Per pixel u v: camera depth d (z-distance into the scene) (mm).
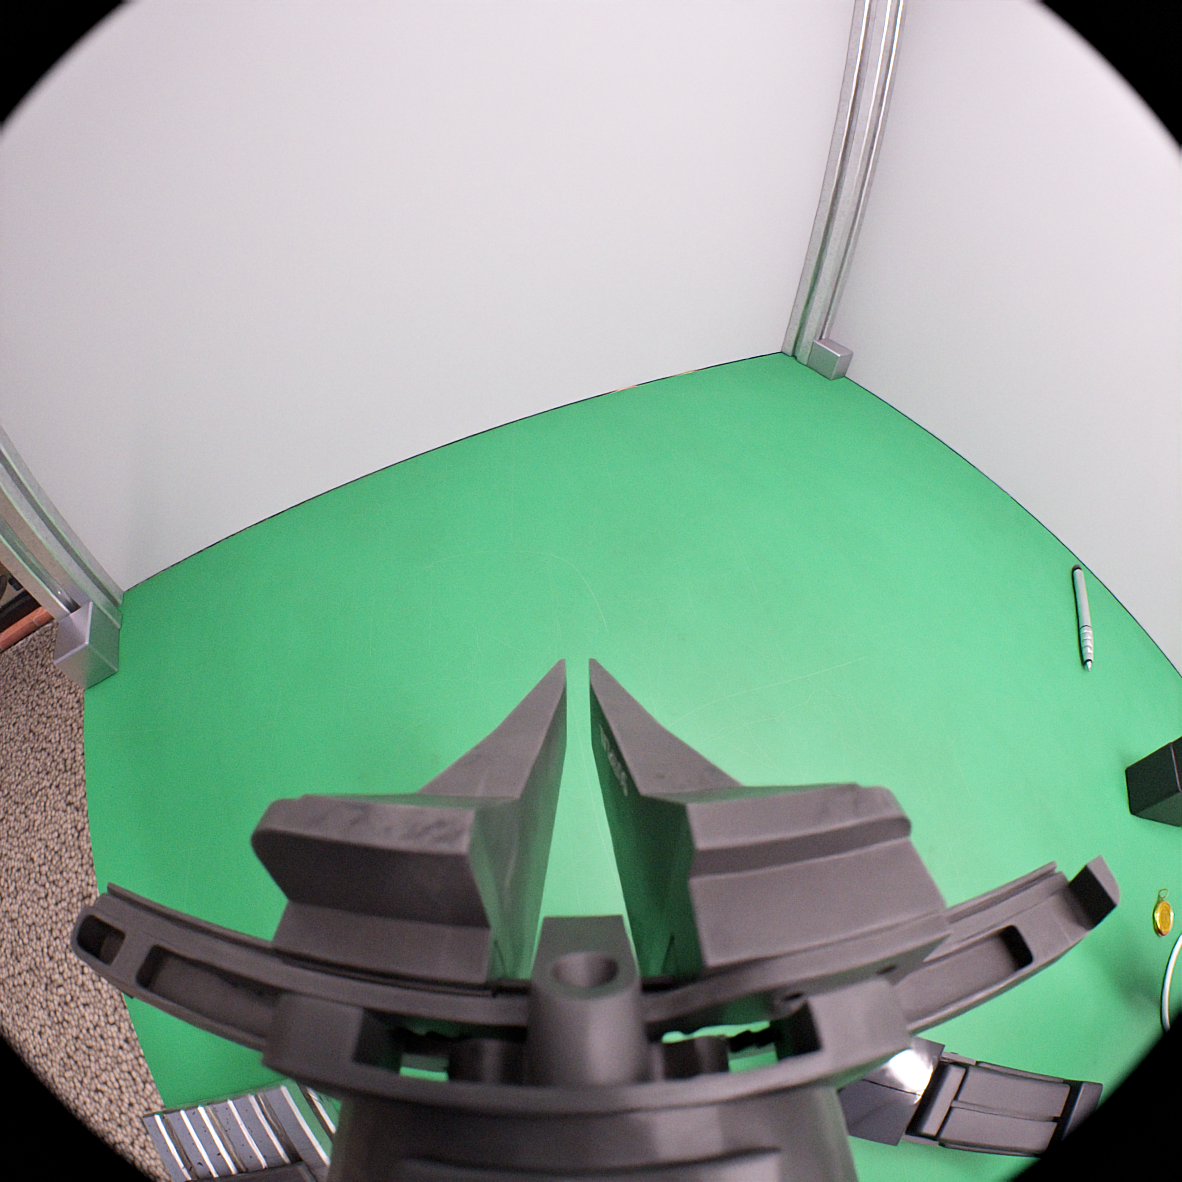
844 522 343
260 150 159
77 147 90
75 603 222
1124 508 277
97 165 105
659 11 186
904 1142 91
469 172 235
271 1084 102
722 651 268
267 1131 80
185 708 223
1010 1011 123
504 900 59
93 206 119
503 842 59
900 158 312
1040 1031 109
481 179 243
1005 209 257
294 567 295
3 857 539
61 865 595
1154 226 142
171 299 185
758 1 193
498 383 370
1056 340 281
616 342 405
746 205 358
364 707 237
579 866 193
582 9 172
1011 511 376
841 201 370
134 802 182
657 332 422
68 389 170
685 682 255
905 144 297
